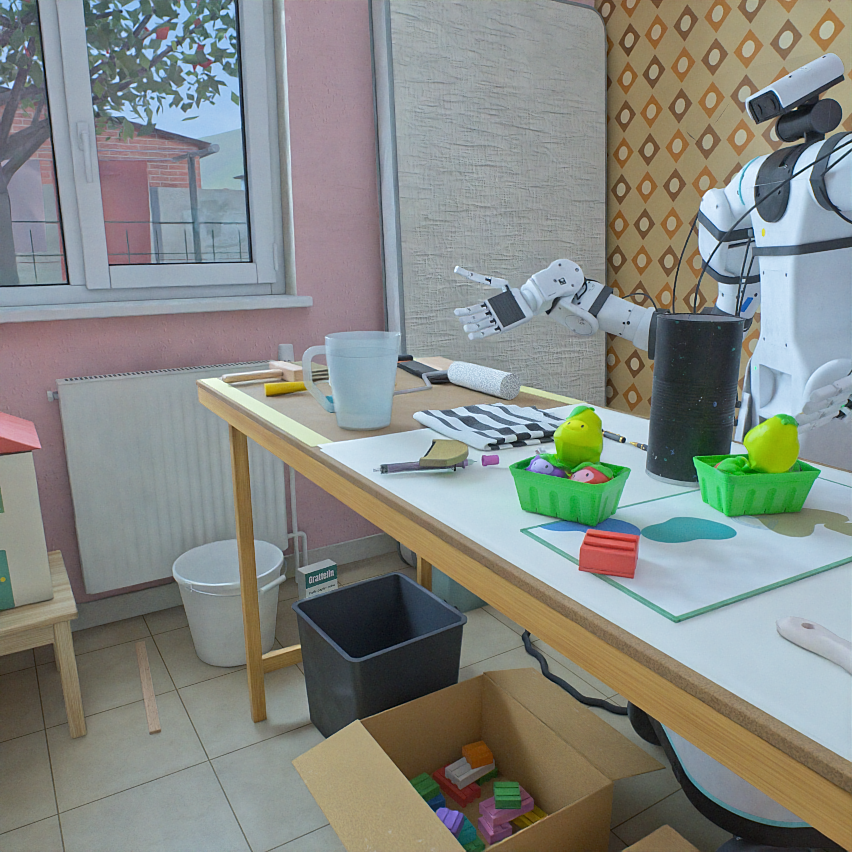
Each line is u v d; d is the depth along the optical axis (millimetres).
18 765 1516
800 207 1008
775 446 722
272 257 2204
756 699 457
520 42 2288
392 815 1145
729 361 825
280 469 2202
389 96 2084
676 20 2285
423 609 1669
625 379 2685
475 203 2284
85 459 1895
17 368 1845
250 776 1491
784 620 531
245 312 2132
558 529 726
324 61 2097
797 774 421
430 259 2227
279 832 1347
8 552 1506
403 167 2131
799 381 1072
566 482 727
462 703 1494
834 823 404
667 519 751
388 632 1767
